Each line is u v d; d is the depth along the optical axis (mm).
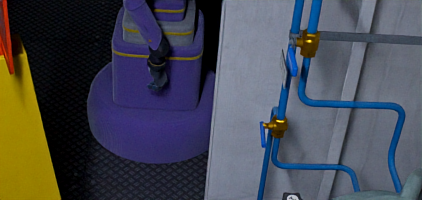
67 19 3576
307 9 1803
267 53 1883
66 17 3591
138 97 2714
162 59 2451
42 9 3641
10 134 1572
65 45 3387
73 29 3504
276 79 1937
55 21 3554
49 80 3156
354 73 1871
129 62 2616
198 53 2609
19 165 1624
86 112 2994
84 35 3467
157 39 2364
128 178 2697
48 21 3550
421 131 2073
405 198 1314
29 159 1627
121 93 2710
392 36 1667
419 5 1804
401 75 1943
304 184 2189
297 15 1616
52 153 2776
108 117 2736
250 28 1833
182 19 2604
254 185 2183
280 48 1875
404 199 1311
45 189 1690
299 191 2207
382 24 1838
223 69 1910
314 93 1971
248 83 1942
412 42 1679
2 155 1591
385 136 2080
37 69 3216
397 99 1995
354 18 1824
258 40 1857
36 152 1626
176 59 2602
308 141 2080
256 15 1810
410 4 1802
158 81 2499
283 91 1751
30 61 3263
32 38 3418
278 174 2158
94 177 2687
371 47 1882
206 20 3653
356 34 1660
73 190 2624
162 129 2691
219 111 1999
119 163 2759
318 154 2113
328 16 1818
